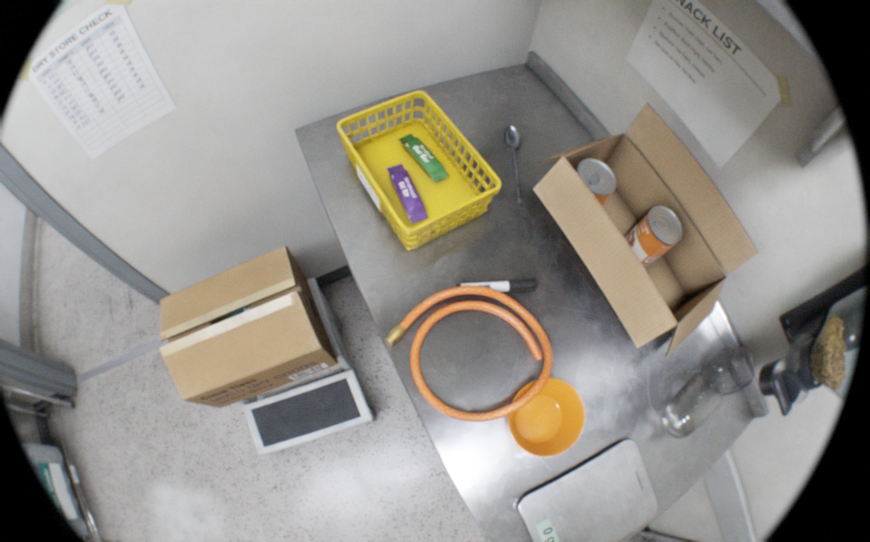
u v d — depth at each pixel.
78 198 0.606
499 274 0.669
